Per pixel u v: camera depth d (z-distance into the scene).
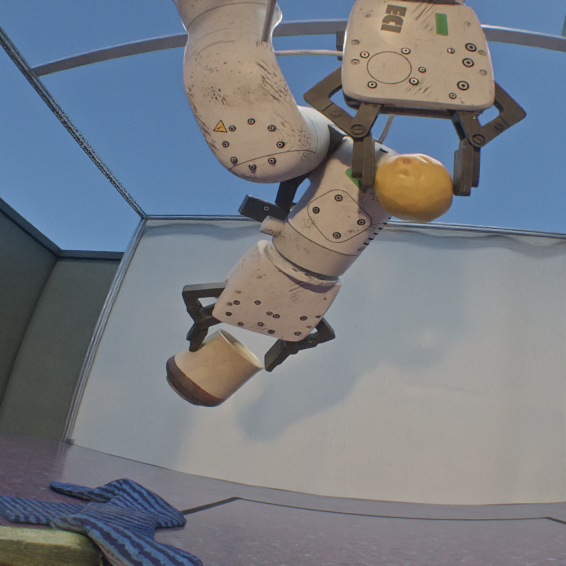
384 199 0.278
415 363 1.076
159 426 1.110
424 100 0.246
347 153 0.326
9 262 1.694
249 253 0.409
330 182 0.339
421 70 0.236
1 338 1.672
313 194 0.353
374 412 1.026
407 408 1.021
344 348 1.127
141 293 1.322
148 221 1.480
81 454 0.893
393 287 1.187
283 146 0.285
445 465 0.915
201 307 0.449
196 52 0.277
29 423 1.590
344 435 1.002
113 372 1.197
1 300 1.665
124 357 1.216
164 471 0.946
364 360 1.094
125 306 1.313
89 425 1.122
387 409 1.025
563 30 2.832
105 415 1.131
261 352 1.170
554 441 0.885
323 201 0.345
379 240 1.272
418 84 0.241
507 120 0.250
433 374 1.051
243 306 0.418
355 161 0.277
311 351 1.144
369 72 0.245
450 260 1.203
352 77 0.249
